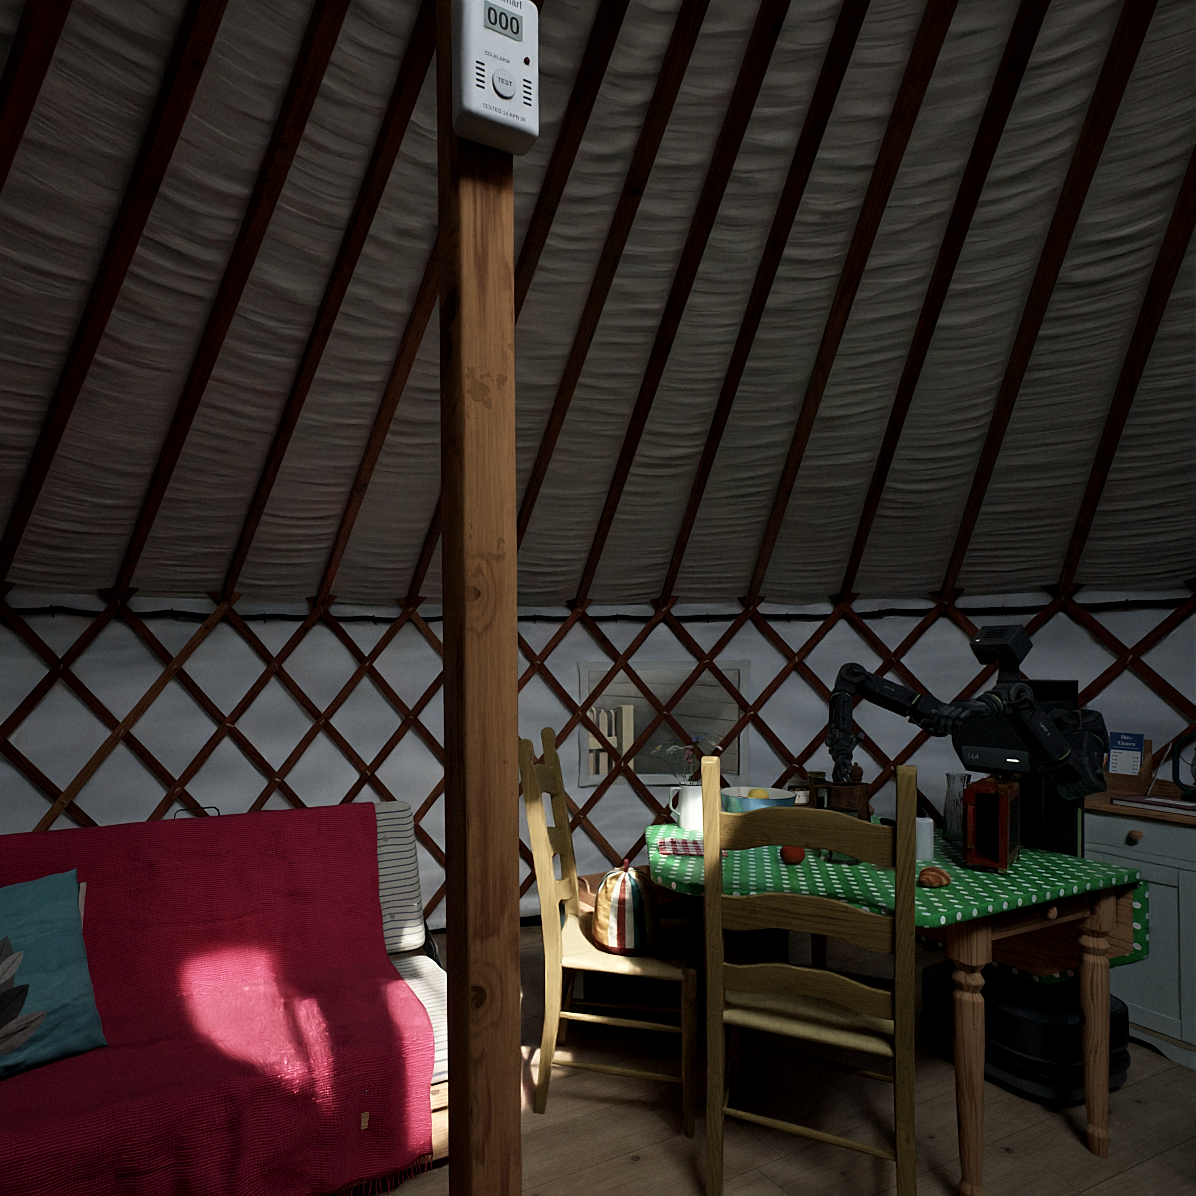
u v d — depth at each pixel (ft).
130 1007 6.607
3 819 8.828
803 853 6.491
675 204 6.064
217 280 5.920
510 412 2.169
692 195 6.015
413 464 8.518
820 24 5.020
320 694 11.085
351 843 7.887
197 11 4.254
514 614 2.188
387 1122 5.784
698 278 6.669
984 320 6.844
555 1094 7.355
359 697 11.312
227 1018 6.424
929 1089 7.414
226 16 4.422
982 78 5.277
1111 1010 7.372
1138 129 5.421
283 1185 5.436
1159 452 7.854
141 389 6.662
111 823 9.625
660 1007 8.075
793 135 5.610
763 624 11.644
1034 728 6.170
